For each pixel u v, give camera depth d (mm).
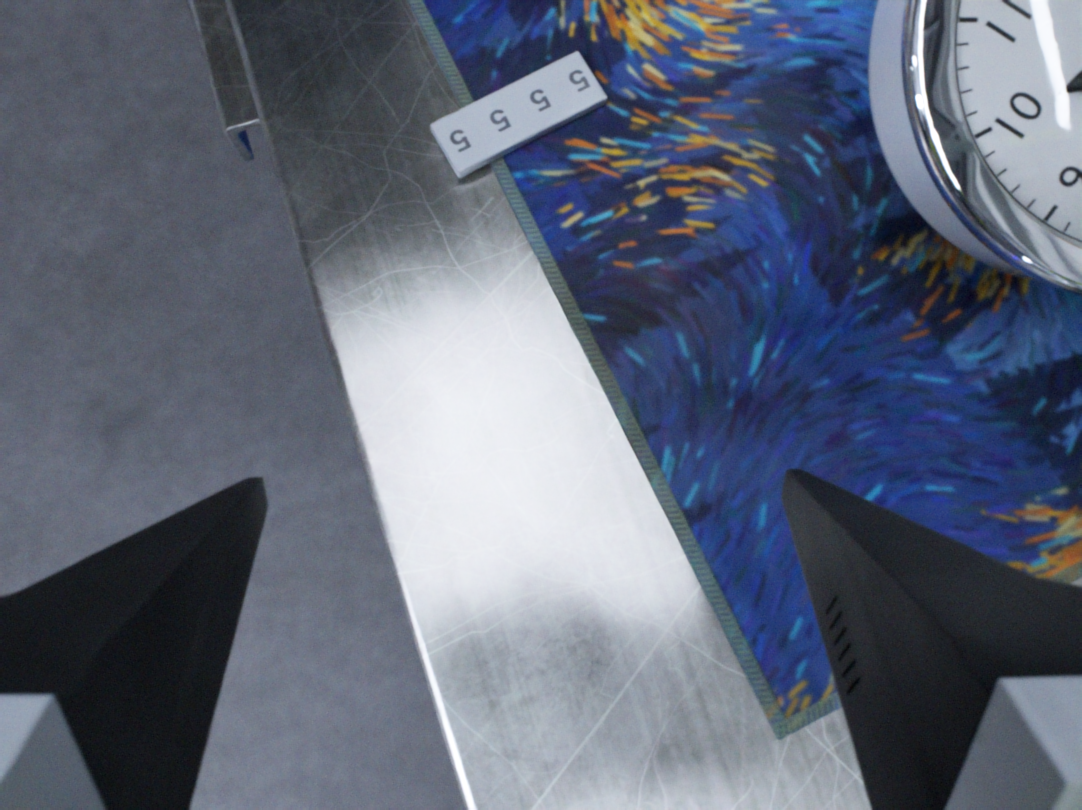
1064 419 217
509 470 214
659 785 201
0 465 1084
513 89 226
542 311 222
